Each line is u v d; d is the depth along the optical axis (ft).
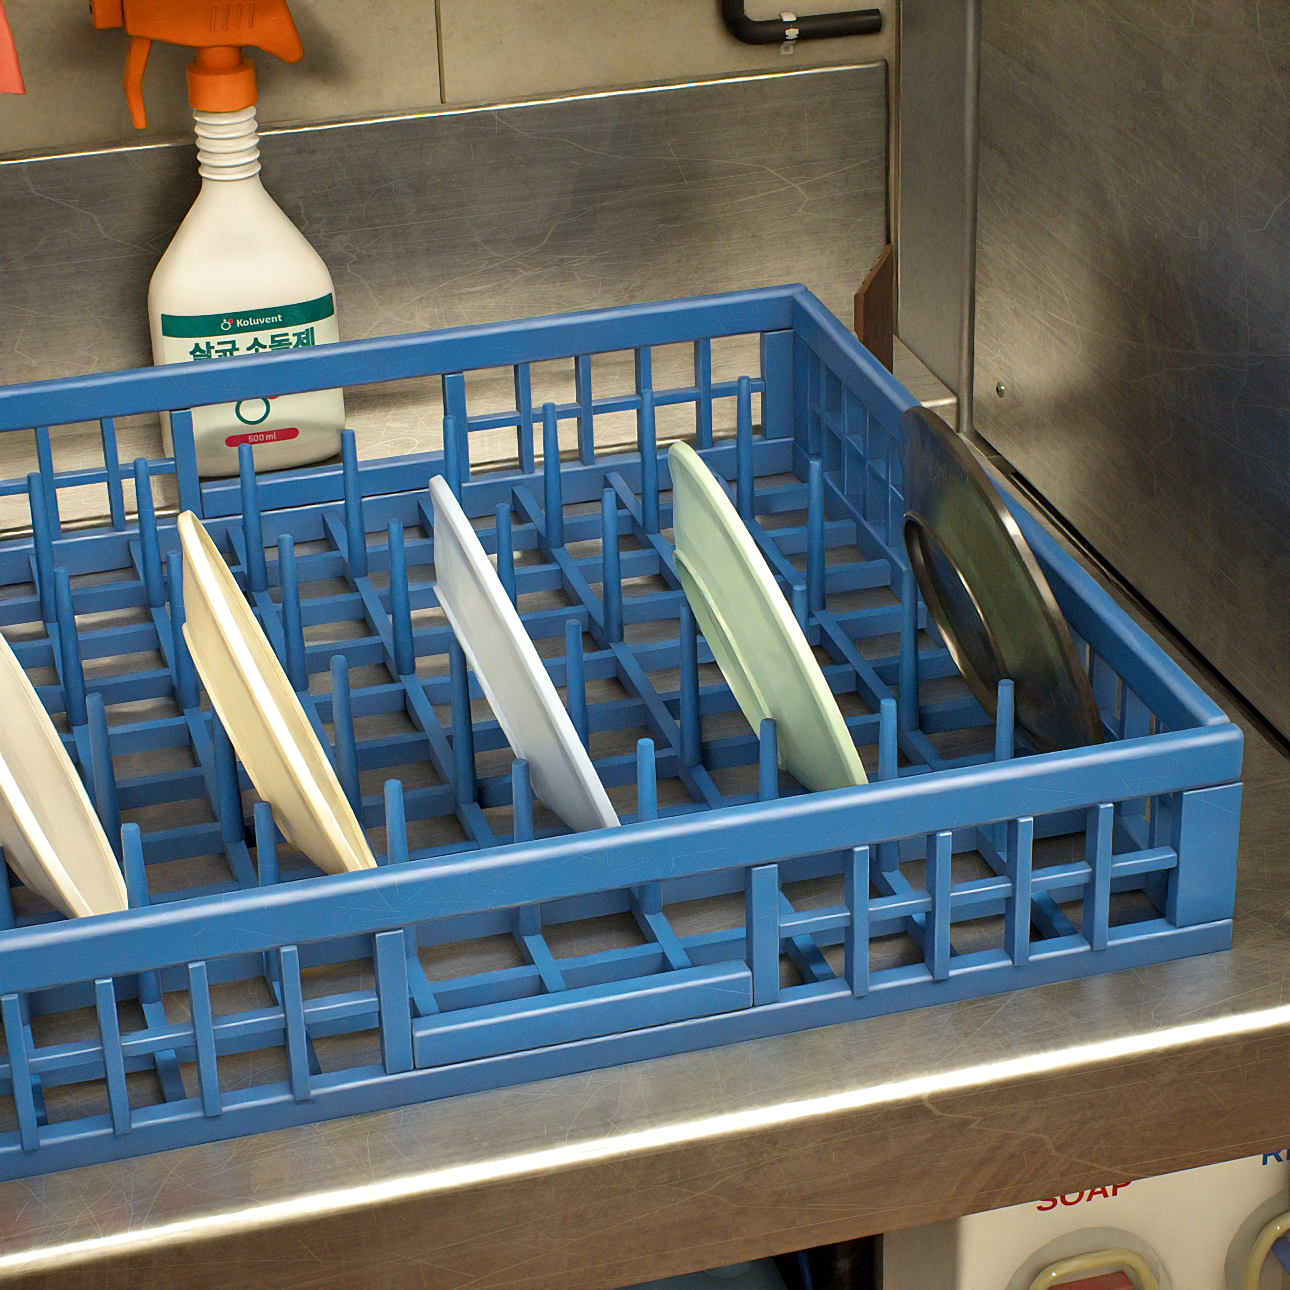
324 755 4.016
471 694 4.403
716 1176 3.409
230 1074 3.606
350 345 4.815
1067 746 3.849
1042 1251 3.837
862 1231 3.503
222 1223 3.260
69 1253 3.222
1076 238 4.677
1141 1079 3.521
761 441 5.088
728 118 5.290
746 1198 3.435
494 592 3.568
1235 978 3.607
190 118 5.081
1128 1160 3.569
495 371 5.374
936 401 5.227
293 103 5.118
